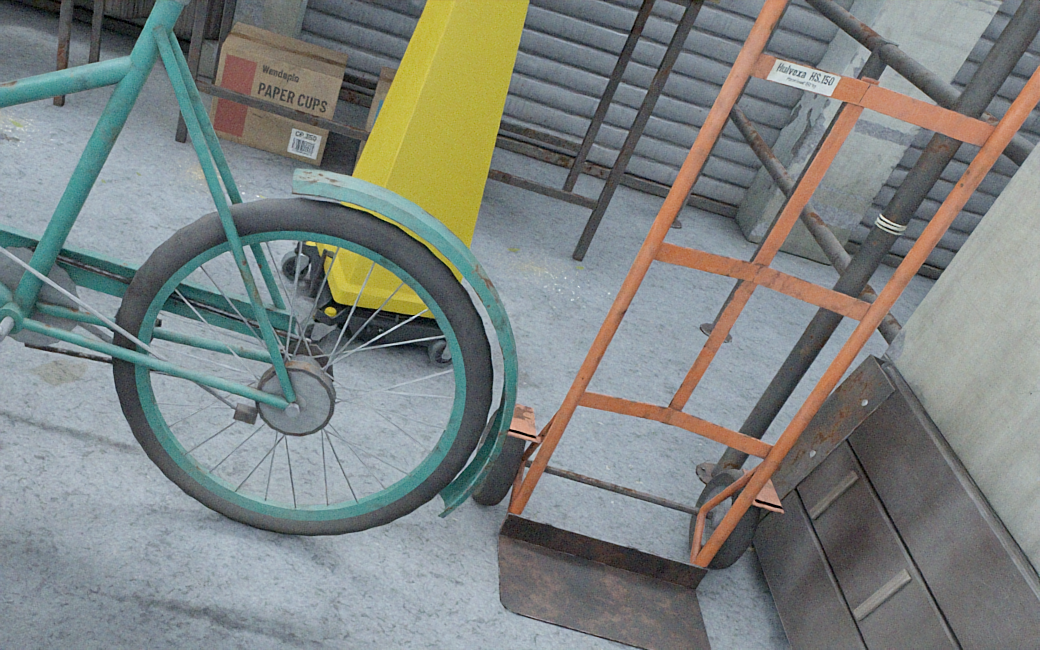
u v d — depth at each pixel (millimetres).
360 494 1856
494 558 1810
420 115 1971
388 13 3451
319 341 2209
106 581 1526
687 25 2584
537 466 1757
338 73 2950
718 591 1904
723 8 3315
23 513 1594
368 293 2165
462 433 1519
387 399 2136
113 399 1889
